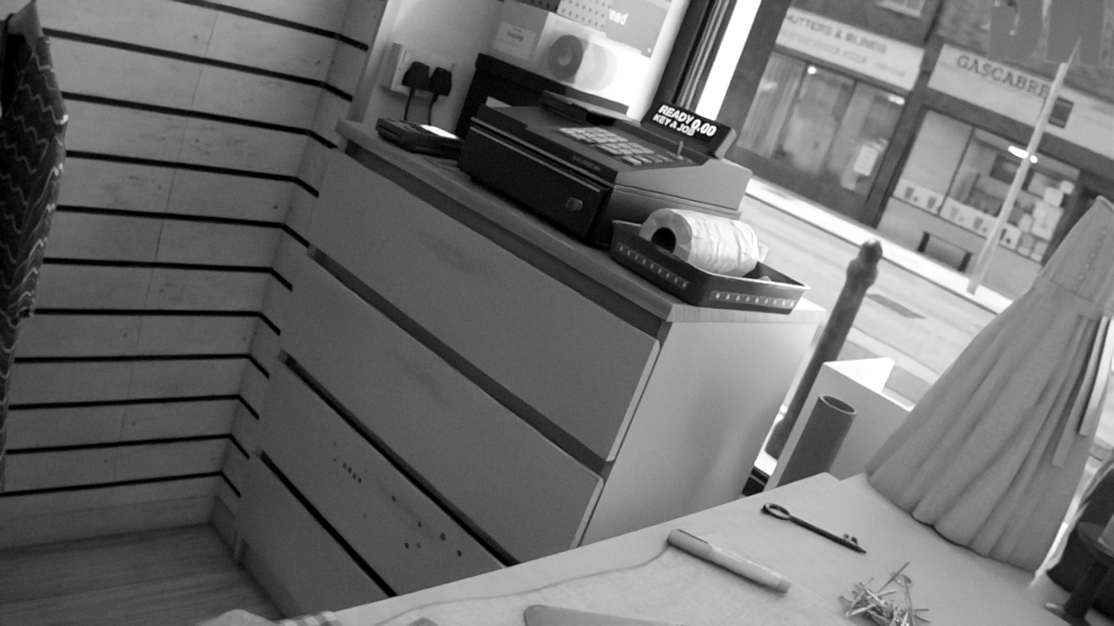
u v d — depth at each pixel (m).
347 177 1.629
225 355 1.885
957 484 1.284
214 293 1.782
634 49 2.154
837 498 1.217
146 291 1.666
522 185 1.398
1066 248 1.256
